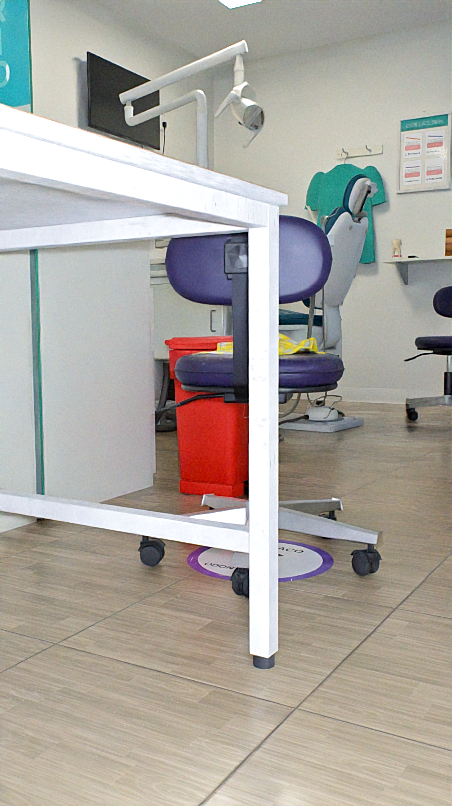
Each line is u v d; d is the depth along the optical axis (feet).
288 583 5.342
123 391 8.122
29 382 6.937
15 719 3.515
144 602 4.990
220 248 5.012
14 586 5.318
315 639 4.386
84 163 2.657
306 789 2.972
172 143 18.097
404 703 3.641
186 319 12.832
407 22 16.479
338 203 17.799
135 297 8.231
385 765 3.131
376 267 17.784
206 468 8.053
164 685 3.834
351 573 5.552
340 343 14.205
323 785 2.997
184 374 5.438
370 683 3.845
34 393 7.027
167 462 10.165
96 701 3.676
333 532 5.549
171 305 13.016
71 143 2.553
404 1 15.422
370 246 17.561
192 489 8.187
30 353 6.933
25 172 2.437
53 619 4.711
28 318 6.893
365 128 17.645
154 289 13.229
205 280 5.056
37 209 3.924
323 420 13.393
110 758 3.192
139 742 3.312
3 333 6.646
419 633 4.466
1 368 6.644
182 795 2.938
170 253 5.114
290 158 18.639
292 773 3.077
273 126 18.795
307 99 18.295
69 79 15.018
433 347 14.327
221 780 3.033
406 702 3.651
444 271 17.014
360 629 4.528
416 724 3.451
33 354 6.993
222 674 3.951
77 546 6.278
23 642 4.371
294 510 5.771
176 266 5.105
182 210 3.226
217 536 4.087
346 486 8.575
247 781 3.025
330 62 17.935
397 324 17.646
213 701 3.668
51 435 7.212
